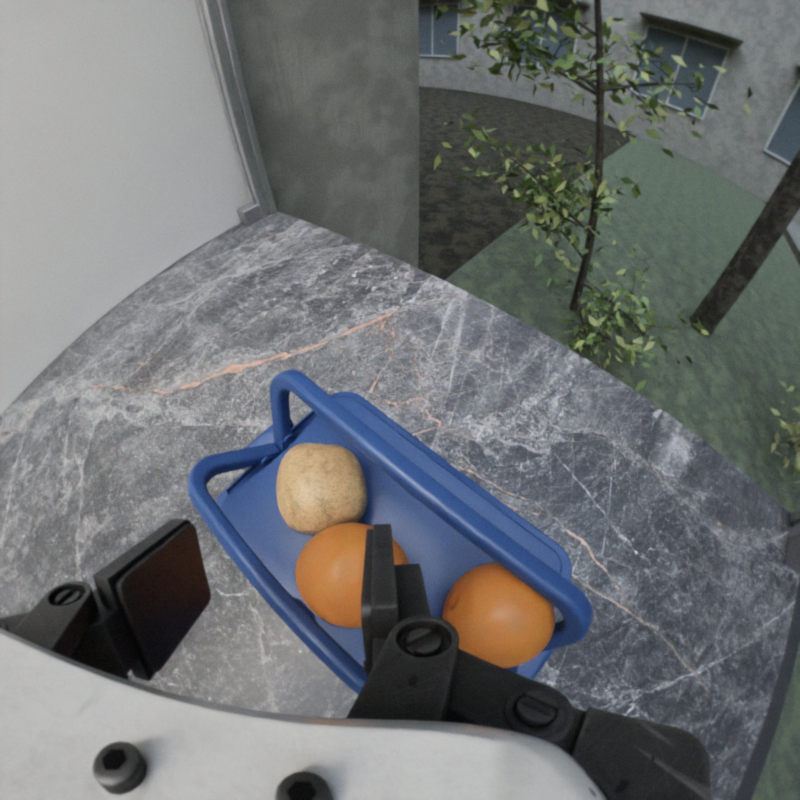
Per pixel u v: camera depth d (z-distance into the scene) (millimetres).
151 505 312
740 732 141
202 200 548
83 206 369
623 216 2408
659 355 1503
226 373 410
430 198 2460
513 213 2315
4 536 271
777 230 915
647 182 3088
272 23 436
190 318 477
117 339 467
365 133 846
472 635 109
